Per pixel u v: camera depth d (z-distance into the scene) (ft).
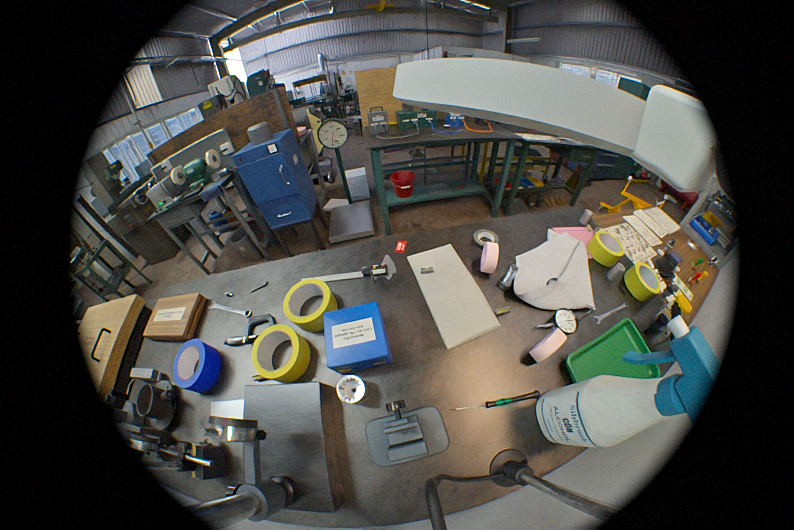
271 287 1.503
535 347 0.967
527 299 1.236
